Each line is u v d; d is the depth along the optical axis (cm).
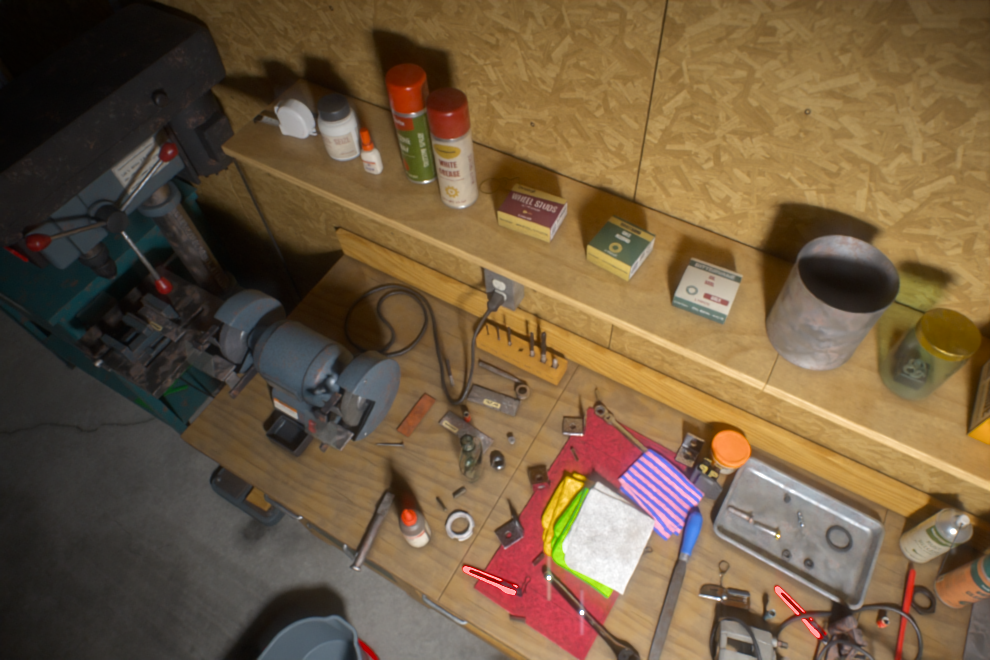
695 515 134.0
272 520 226.1
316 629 195.0
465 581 131.1
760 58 80.7
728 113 88.8
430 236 107.3
